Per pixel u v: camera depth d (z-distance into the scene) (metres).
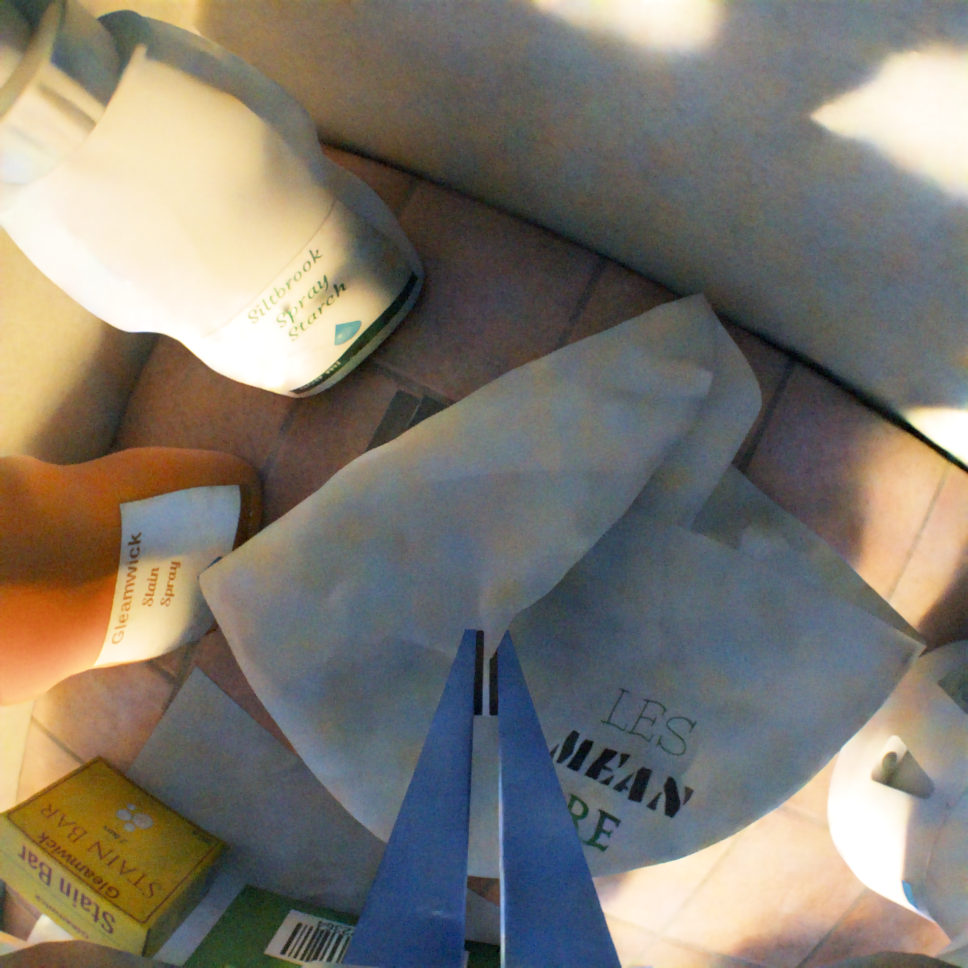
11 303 0.188
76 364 0.240
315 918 0.268
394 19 0.148
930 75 0.078
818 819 0.248
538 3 0.118
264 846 0.284
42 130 0.075
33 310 0.201
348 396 0.270
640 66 0.126
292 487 0.275
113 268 0.116
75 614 0.158
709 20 0.099
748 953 0.254
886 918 0.243
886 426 0.239
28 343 0.207
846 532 0.244
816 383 0.243
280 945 0.242
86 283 0.116
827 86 0.098
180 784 0.289
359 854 0.277
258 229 0.140
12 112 0.068
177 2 0.172
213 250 0.134
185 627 0.225
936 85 0.079
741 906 0.254
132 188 0.103
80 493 0.158
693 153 0.152
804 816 0.249
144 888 0.225
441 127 0.211
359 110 0.225
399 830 0.082
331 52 0.182
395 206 0.264
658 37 0.112
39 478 0.143
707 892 0.256
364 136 0.251
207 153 0.109
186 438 0.281
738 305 0.238
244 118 0.111
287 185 0.136
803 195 0.141
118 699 0.293
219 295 0.153
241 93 0.107
